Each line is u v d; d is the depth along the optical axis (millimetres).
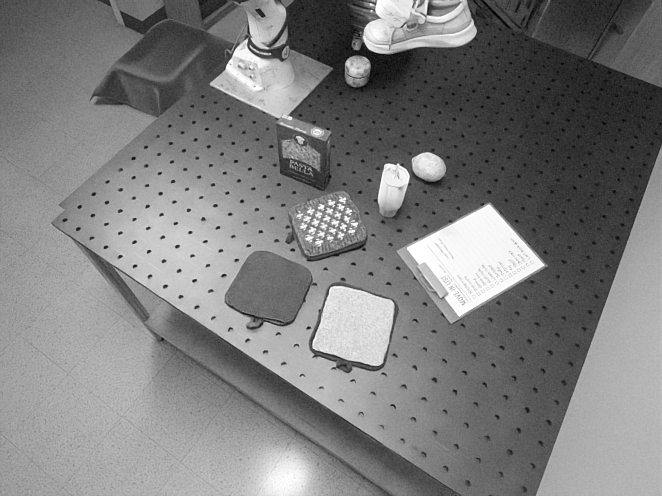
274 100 1426
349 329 1063
